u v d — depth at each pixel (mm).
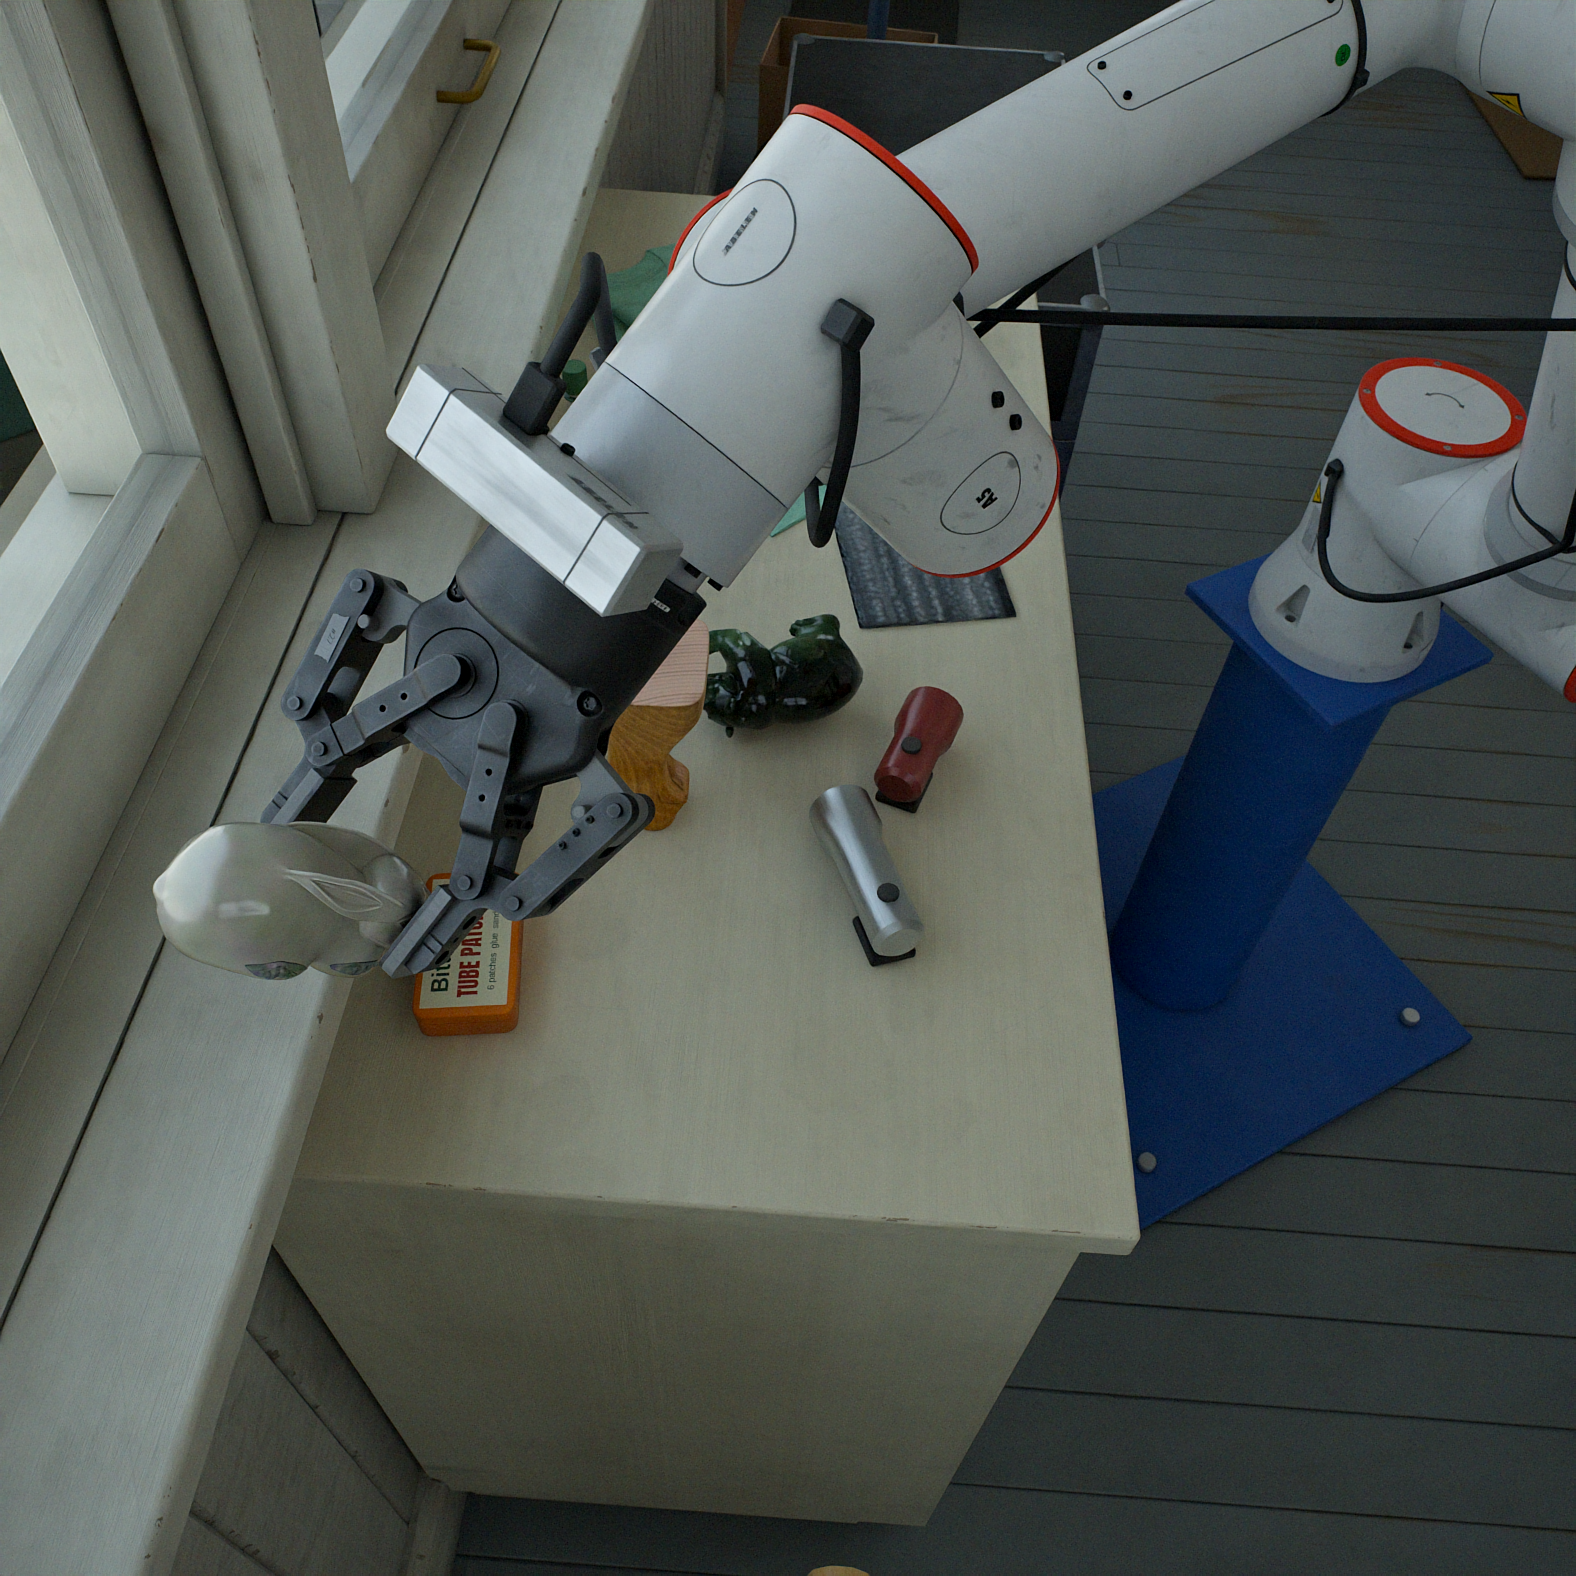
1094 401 2247
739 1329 750
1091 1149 614
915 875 708
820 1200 593
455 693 464
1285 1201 1366
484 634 464
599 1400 875
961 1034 649
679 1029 644
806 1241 645
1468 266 2585
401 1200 604
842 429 437
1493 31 610
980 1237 597
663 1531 1153
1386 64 630
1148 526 2044
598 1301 728
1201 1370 1257
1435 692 1842
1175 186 611
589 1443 961
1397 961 1542
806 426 433
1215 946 1388
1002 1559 1150
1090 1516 1174
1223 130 601
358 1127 606
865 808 693
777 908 691
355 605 474
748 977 664
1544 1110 1443
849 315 412
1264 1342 1275
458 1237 668
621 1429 927
